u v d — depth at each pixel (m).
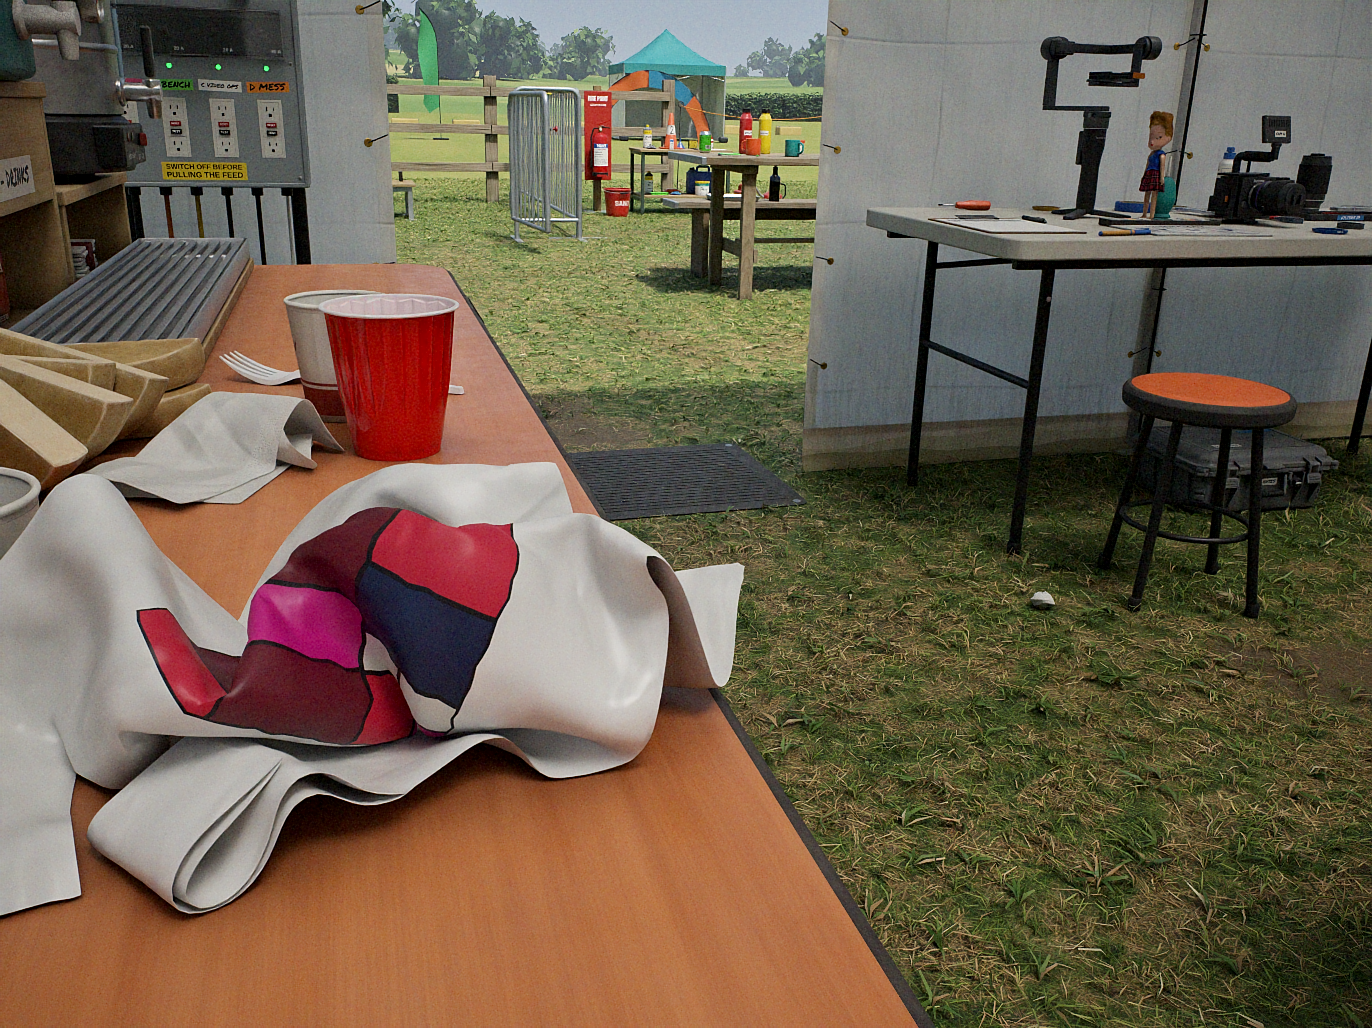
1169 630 2.348
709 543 2.755
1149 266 2.530
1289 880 1.578
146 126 2.293
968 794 1.765
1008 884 1.542
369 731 0.425
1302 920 1.504
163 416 0.843
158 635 0.378
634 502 3.011
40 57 1.285
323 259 2.811
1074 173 3.280
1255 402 2.273
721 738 0.461
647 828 0.402
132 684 0.369
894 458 3.408
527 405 0.962
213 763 0.381
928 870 1.585
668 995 0.327
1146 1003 1.356
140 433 0.837
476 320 1.331
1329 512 3.081
